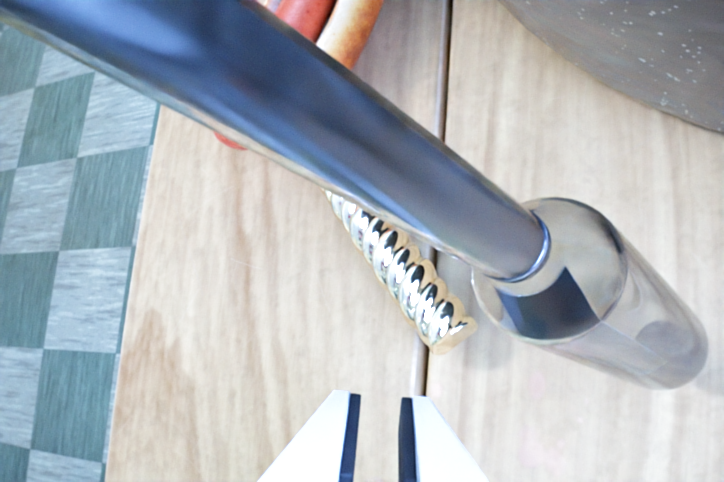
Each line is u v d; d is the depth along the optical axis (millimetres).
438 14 323
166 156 380
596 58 239
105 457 1547
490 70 304
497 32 307
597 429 251
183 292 353
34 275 1796
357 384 299
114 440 352
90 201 1757
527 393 266
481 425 271
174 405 340
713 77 201
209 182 362
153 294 362
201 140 371
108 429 1560
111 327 1624
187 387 338
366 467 288
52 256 1778
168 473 332
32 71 2021
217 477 319
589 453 250
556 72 290
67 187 1813
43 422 1663
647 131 267
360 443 292
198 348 341
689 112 237
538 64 294
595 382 255
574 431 254
